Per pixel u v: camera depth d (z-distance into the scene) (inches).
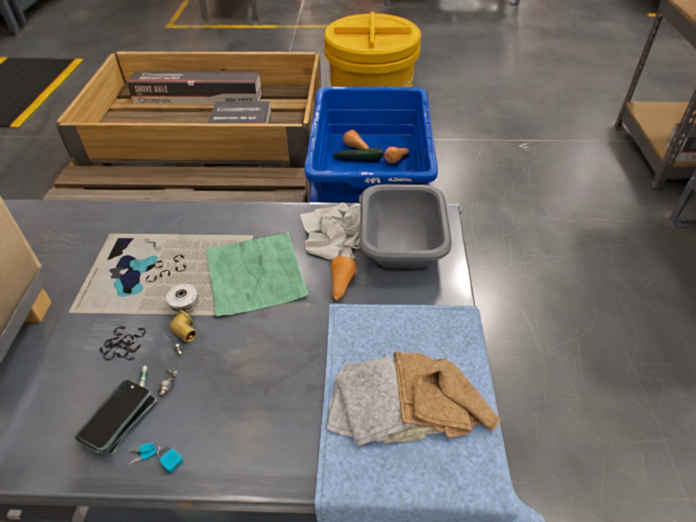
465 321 51.76
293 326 51.85
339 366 48.32
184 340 50.09
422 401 43.00
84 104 109.77
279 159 104.39
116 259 58.76
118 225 62.84
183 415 45.26
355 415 43.29
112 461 42.49
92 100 112.91
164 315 53.05
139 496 40.52
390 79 105.47
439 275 56.40
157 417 45.16
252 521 54.91
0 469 42.15
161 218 63.63
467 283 55.53
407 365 45.59
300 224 62.51
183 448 43.18
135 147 103.61
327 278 56.31
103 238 61.26
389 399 43.32
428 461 41.96
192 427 44.47
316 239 60.54
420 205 61.96
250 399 46.26
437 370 43.78
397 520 40.79
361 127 88.25
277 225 62.44
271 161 104.88
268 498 40.28
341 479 41.04
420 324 51.59
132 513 55.64
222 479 41.35
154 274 57.05
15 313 48.45
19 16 165.44
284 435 43.85
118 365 48.93
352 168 82.35
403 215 62.46
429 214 61.40
